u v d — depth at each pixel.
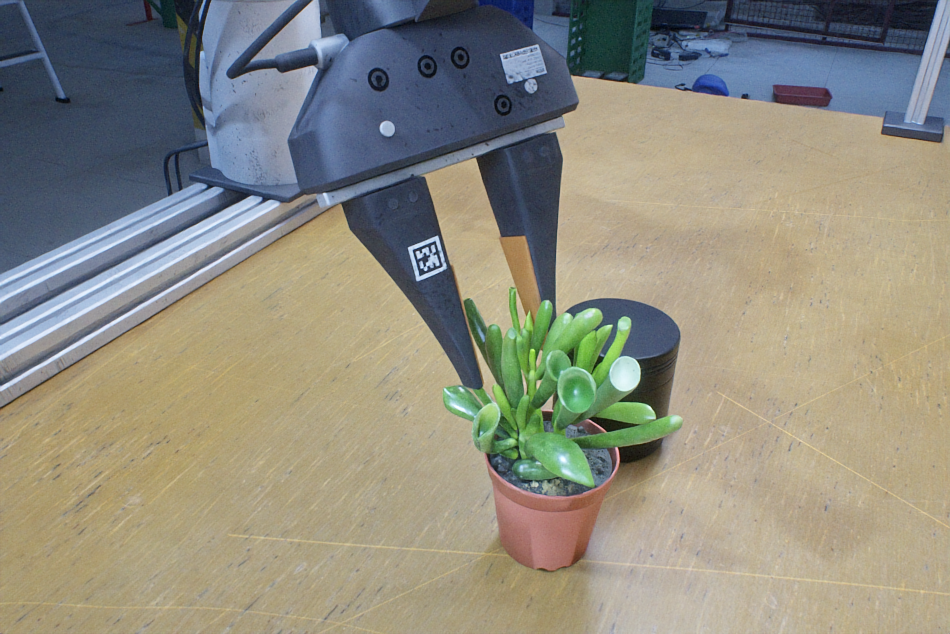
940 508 0.414
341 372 0.508
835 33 5.171
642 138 0.899
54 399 0.480
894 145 0.890
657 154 0.855
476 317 0.371
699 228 0.699
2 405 0.471
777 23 5.702
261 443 0.449
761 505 0.413
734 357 0.529
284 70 0.302
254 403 0.479
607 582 0.370
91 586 0.364
